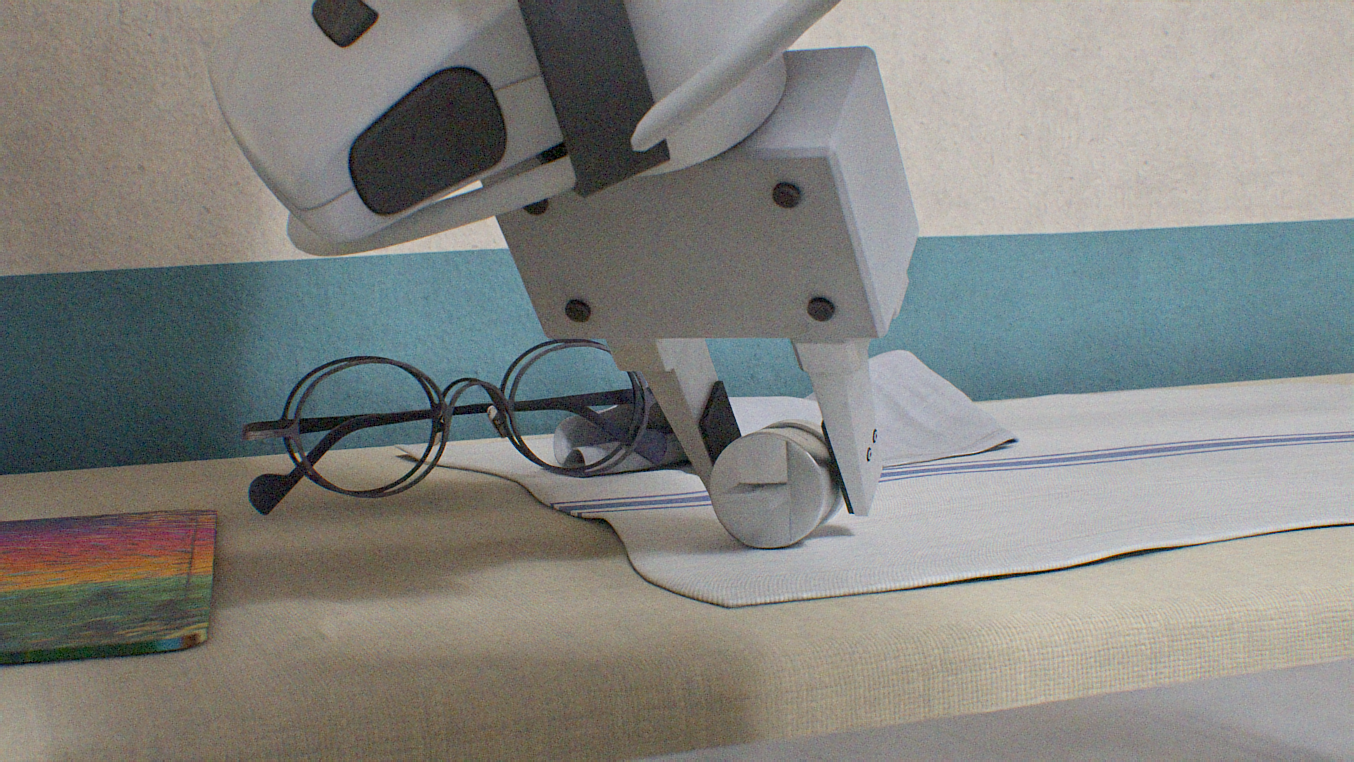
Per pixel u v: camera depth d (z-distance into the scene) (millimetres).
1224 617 421
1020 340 996
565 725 373
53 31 839
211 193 863
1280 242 1044
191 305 863
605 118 390
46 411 845
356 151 388
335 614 449
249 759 354
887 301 461
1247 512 534
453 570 505
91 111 845
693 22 394
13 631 428
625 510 595
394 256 891
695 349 514
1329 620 429
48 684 385
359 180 391
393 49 392
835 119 434
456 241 900
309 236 428
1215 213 1030
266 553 550
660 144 397
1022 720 290
